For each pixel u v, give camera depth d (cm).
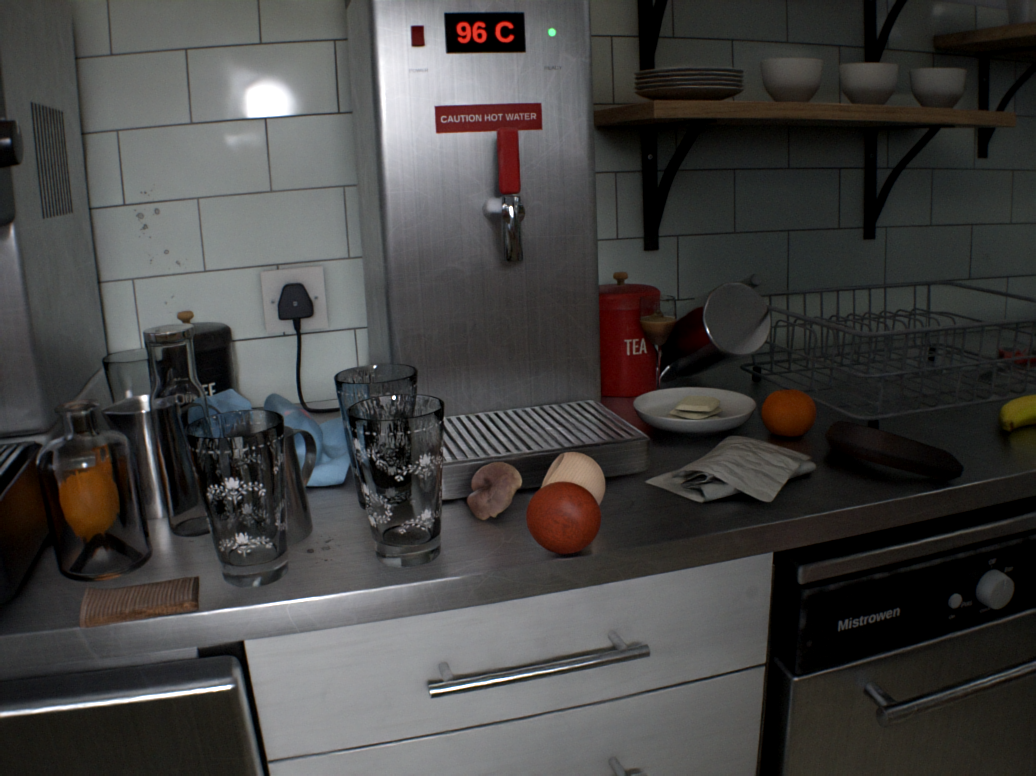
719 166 136.4
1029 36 121.5
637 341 121.4
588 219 102.1
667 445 102.7
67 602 68.6
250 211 118.9
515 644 80.1
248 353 123.6
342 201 122.1
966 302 156.5
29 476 75.0
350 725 77.5
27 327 78.8
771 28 133.1
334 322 125.9
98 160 111.4
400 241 96.8
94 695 66.8
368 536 80.8
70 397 91.4
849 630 87.4
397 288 98.0
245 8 111.9
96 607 66.1
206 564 75.7
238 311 121.8
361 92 102.6
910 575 88.1
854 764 93.6
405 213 96.2
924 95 125.1
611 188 132.4
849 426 94.0
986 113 120.3
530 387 105.1
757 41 133.0
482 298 100.9
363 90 100.4
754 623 87.2
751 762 92.1
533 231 100.6
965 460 92.7
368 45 92.3
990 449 95.6
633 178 133.0
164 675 69.7
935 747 97.1
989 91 147.2
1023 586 94.0
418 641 77.3
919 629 90.5
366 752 78.7
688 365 125.2
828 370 133.9
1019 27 122.5
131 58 109.4
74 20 106.0
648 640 84.1
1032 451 94.1
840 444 94.3
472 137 96.1
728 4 130.2
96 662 72.0
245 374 124.1
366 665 76.5
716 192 137.3
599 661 77.9
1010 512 93.0
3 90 73.3
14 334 78.5
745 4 131.0
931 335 155.9
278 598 69.3
